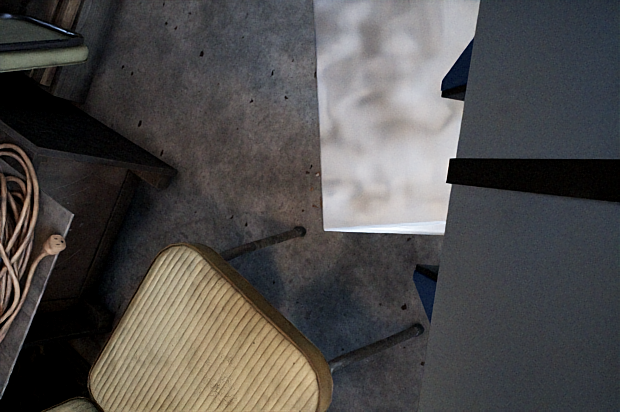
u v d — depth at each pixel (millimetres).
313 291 1326
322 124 433
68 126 1452
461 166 92
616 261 58
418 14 398
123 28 1664
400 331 1134
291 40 1378
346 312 1283
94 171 1463
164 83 1578
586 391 60
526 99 77
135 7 1643
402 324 1217
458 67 148
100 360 1022
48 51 1383
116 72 1673
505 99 82
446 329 93
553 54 72
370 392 1248
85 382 1682
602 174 60
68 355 1727
